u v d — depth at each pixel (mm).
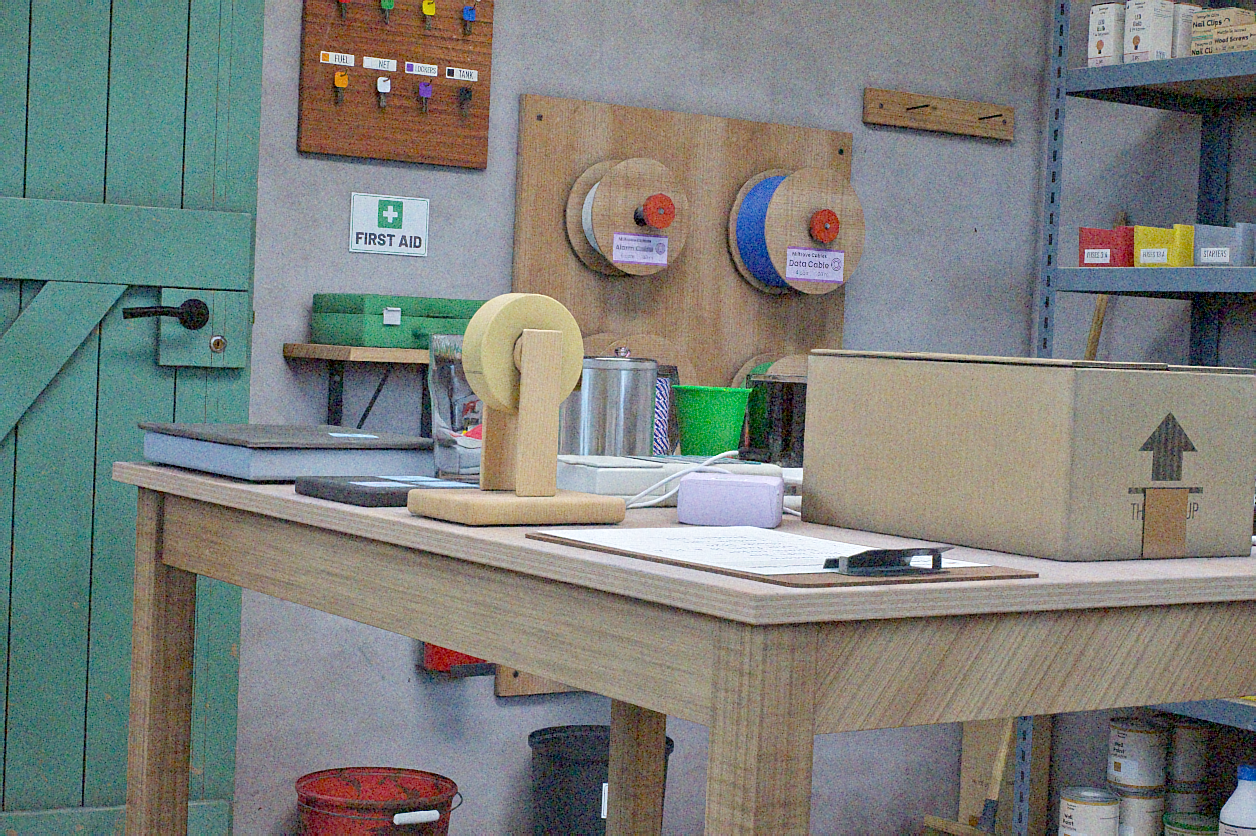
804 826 1348
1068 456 1570
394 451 2047
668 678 1416
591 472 1891
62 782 3197
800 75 4107
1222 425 1662
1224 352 4067
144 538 2172
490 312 1684
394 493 1787
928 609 1371
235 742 3314
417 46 3607
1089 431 1578
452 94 3651
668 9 3923
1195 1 4142
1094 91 3894
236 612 3304
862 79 4197
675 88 3942
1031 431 1601
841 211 3980
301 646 3568
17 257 3103
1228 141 4061
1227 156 4062
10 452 3137
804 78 4114
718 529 1664
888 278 4265
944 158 4333
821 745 4233
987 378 1641
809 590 1317
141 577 2177
